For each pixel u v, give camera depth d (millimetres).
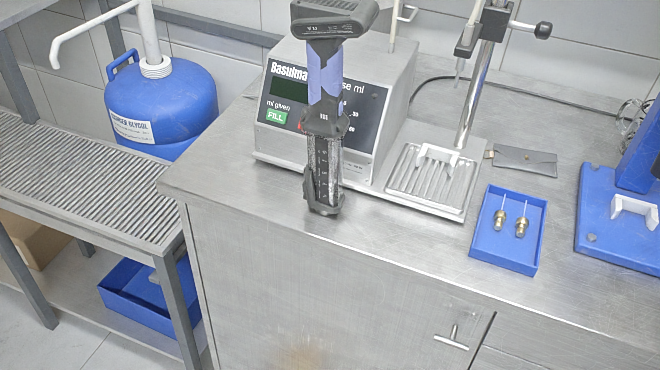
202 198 830
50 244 1654
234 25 1343
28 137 1291
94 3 1503
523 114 1038
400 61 823
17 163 1222
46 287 1607
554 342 785
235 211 818
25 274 1453
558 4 1028
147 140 1273
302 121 688
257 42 1331
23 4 1224
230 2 1321
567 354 791
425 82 1099
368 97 784
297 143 843
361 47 850
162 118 1238
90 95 1780
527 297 716
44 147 1268
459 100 1064
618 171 864
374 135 792
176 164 883
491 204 841
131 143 1300
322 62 608
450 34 1152
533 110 1049
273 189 849
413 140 935
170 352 1469
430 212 813
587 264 764
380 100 779
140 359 1576
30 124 1326
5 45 1189
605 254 759
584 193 846
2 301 1701
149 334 1506
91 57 1655
